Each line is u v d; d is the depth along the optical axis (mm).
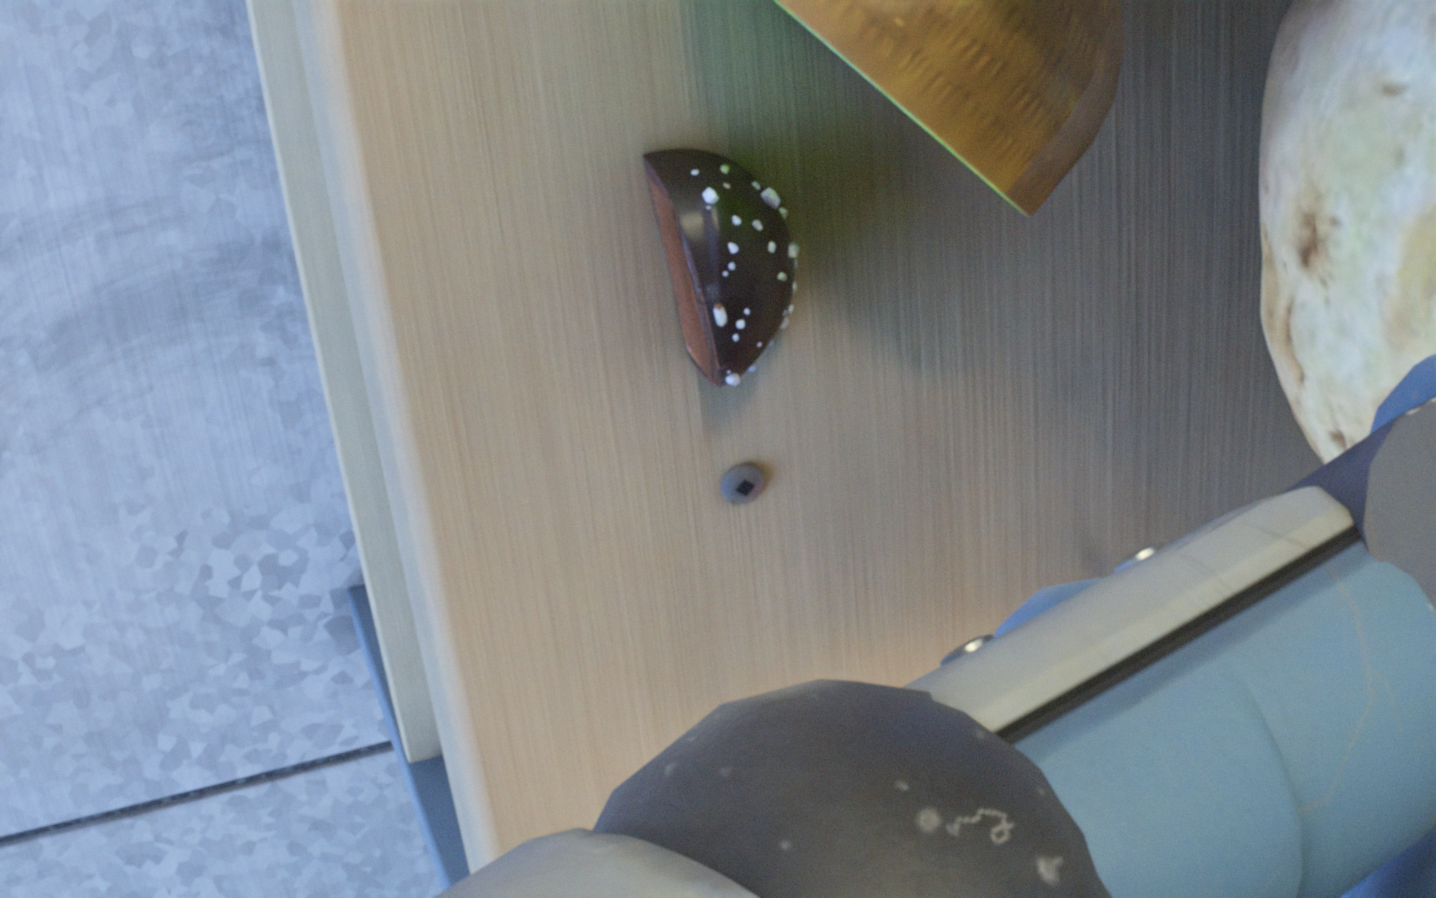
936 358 318
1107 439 336
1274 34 309
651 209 291
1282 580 72
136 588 1277
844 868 61
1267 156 273
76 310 1178
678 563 321
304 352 1237
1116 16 245
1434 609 74
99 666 1296
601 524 313
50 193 1139
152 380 1214
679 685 333
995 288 315
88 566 1259
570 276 292
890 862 61
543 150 281
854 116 293
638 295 297
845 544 329
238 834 1393
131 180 1151
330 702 1364
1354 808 70
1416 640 72
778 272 283
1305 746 69
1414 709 72
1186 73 307
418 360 291
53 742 1312
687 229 276
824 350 311
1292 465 352
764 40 283
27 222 1143
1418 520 75
